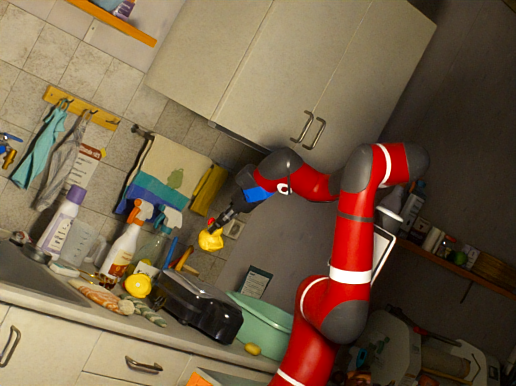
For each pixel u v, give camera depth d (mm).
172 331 3632
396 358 5277
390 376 5270
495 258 5719
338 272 3226
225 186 4413
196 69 3826
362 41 4084
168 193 4106
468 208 5688
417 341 5329
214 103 3754
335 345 3482
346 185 3196
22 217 3799
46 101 3682
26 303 3086
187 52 3863
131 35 3547
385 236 3408
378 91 4257
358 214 3183
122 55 3833
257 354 3933
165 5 3874
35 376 3258
